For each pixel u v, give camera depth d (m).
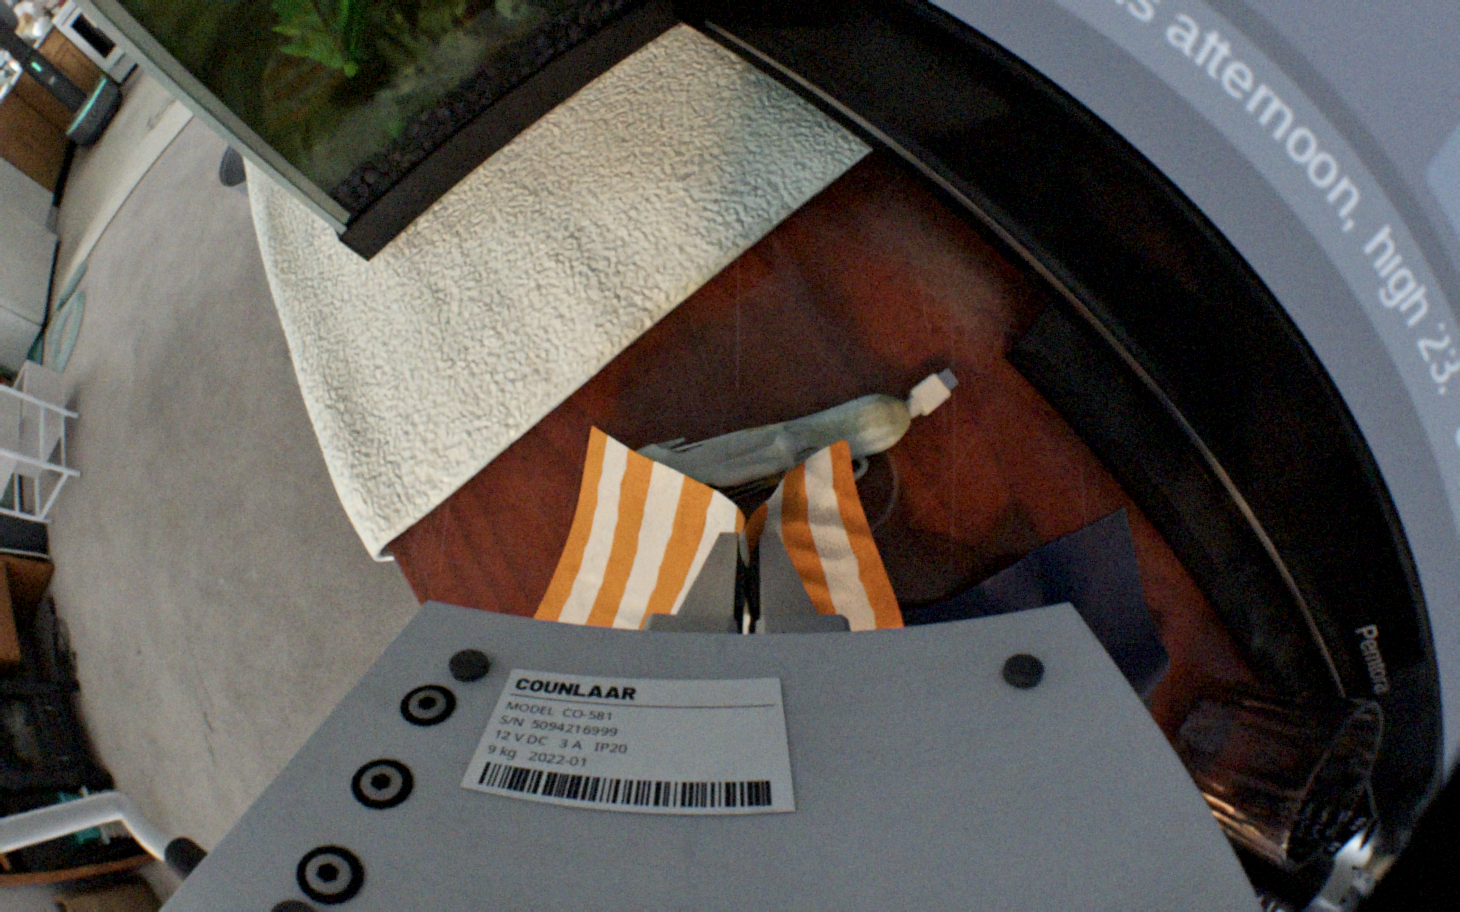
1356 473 0.072
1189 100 0.101
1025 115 0.152
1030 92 0.145
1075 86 0.134
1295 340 0.093
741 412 0.218
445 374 0.247
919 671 0.061
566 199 0.271
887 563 0.185
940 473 0.193
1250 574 0.127
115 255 1.497
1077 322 0.176
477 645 0.072
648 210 0.257
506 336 0.248
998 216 0.186
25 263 1.486
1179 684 0.129
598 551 0.195
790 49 0.227
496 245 0.269
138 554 0.953
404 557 0.222
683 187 0.258
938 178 0.201
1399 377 0.054
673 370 0.230
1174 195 0.119
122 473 1.065
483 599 0.209
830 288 0.230
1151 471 0.160
